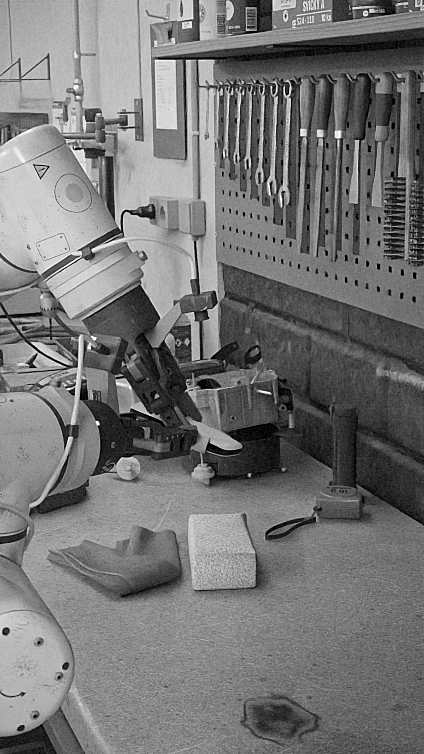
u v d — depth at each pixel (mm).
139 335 1264
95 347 1137
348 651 1476
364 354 2091
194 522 1758
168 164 2923
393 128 1915
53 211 1223
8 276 1328
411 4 1628
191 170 2777
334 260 2003
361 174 1974
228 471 2121
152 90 2953
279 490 2081
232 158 2486
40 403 1054
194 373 2247
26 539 1061
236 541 1680
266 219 2414
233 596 1643
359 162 1899
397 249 1814
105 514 1976
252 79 2350
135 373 1227
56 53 3824
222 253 2592
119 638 1521
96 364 1154
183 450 1190
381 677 1408
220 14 2290
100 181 2697
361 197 1982
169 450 1161
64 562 1750
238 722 1315
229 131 2487
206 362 2339
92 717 1331
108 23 3270
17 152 1216
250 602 1623
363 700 1356
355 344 2129
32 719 882
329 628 1540
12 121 4446
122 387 2216
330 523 1917
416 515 1968
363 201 1977
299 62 2148
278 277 2328
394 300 1913
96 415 1124
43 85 4027
